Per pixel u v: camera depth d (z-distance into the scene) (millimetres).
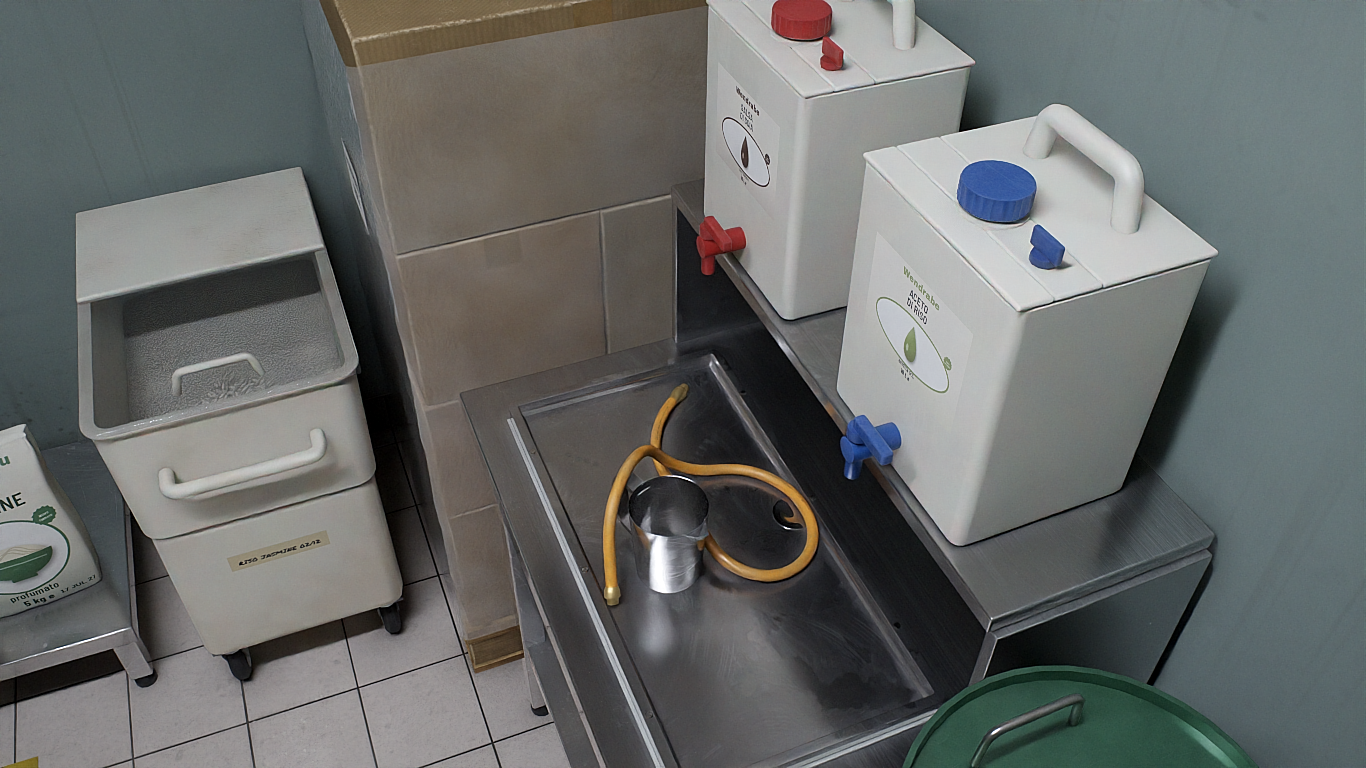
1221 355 971
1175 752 840
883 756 1130
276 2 1862
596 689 1185
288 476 1724
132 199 1979
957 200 904
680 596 1266
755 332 1620
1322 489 901
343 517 1835
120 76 1837
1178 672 1135
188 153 1966
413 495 2401
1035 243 846
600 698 1177
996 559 987
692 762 1115
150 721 1990
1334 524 898
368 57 1264
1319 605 934
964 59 1093
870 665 1200
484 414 1491
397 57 1278
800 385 1538
